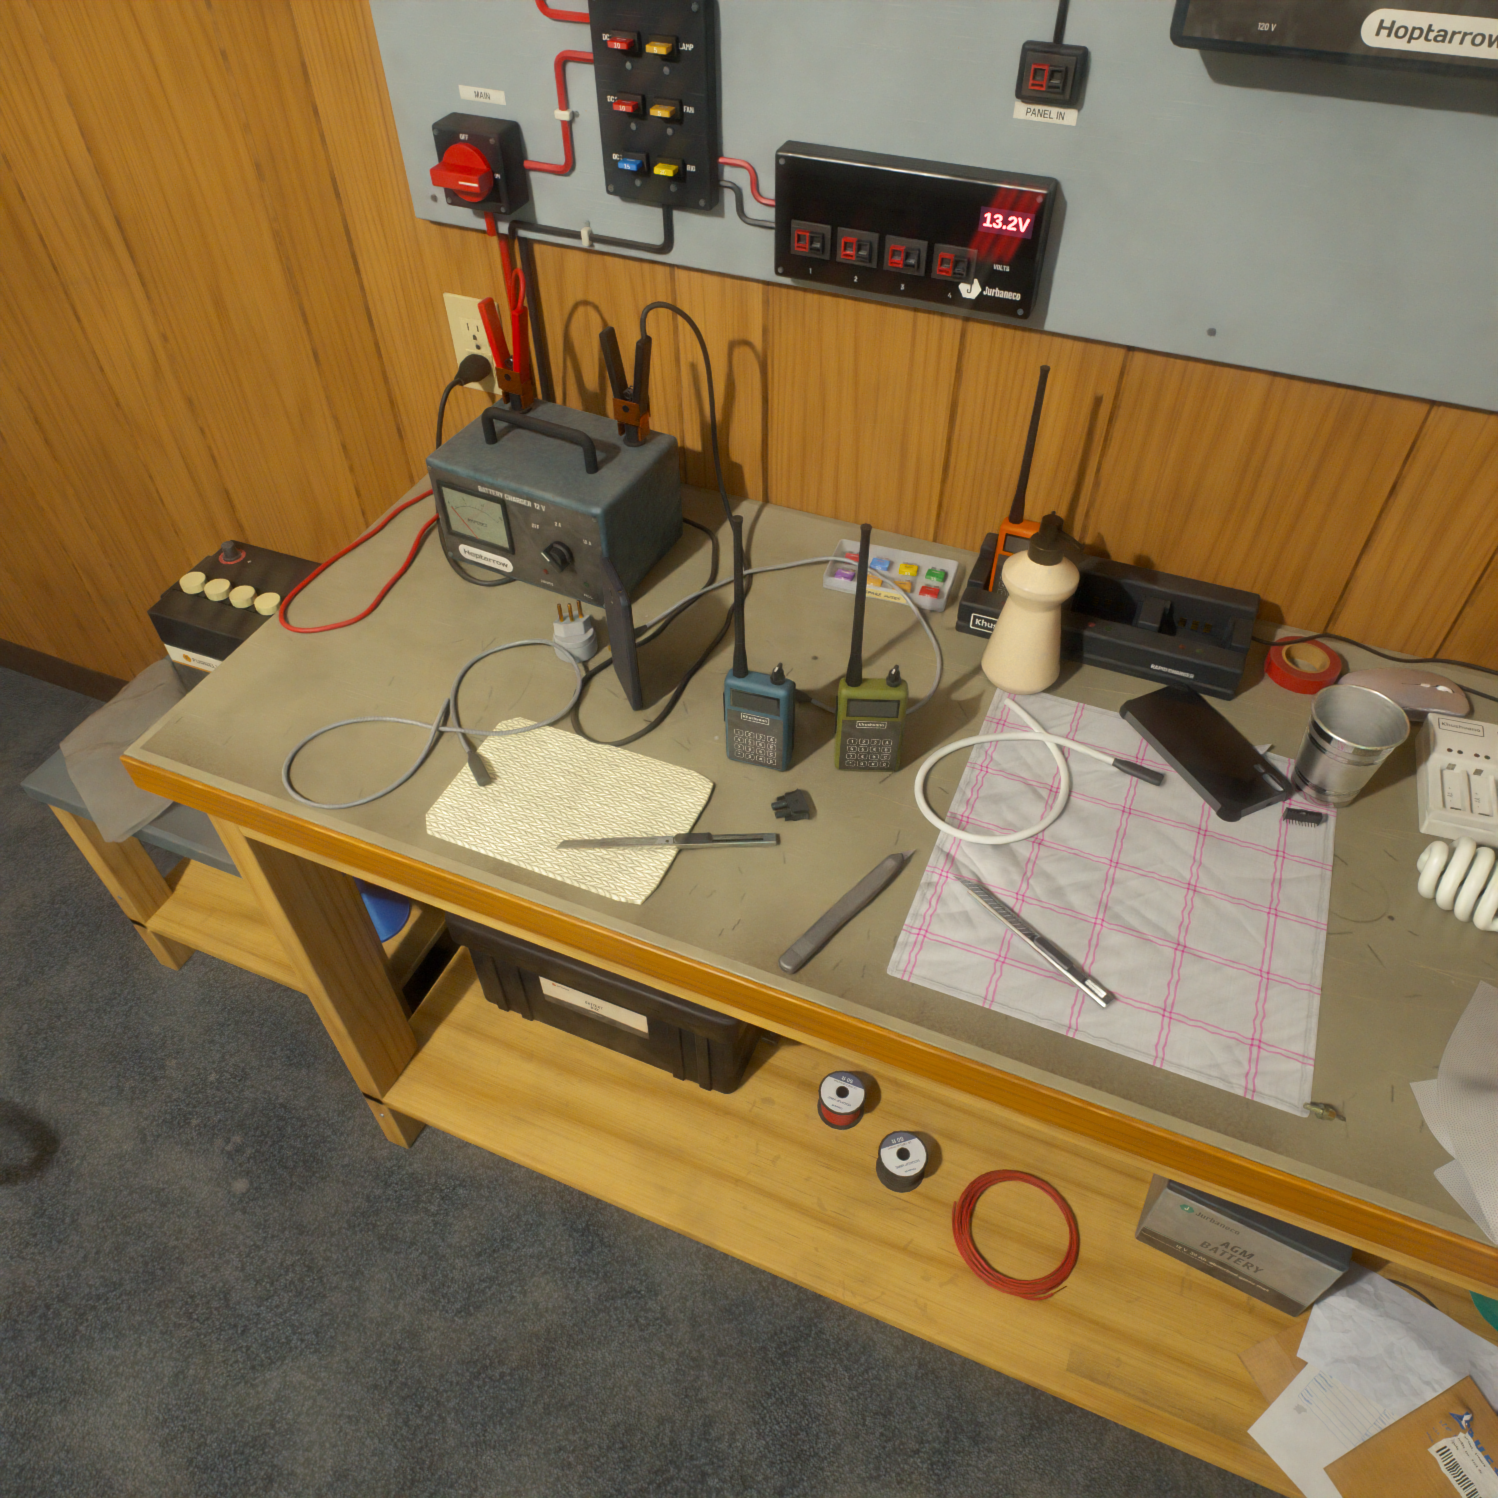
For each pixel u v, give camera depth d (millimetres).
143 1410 1436
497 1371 1464
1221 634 1104
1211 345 971
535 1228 1588
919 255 983
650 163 1033
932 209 955
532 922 933
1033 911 907
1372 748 904
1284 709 1063
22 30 1259
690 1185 1466
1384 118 817
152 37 1200
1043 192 912
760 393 1206
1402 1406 1275
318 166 1229
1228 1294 1371
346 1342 1488
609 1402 1438
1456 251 855
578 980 1452
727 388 1218
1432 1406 1268
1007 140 924
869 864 942
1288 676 1071
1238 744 1016
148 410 1627
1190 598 1091
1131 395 1051
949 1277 1386
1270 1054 820
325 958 1327
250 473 1634
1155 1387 1302
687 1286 1533
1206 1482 1375
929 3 879
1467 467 978
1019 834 952
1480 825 932
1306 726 1048
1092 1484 1374
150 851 2052
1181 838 957
